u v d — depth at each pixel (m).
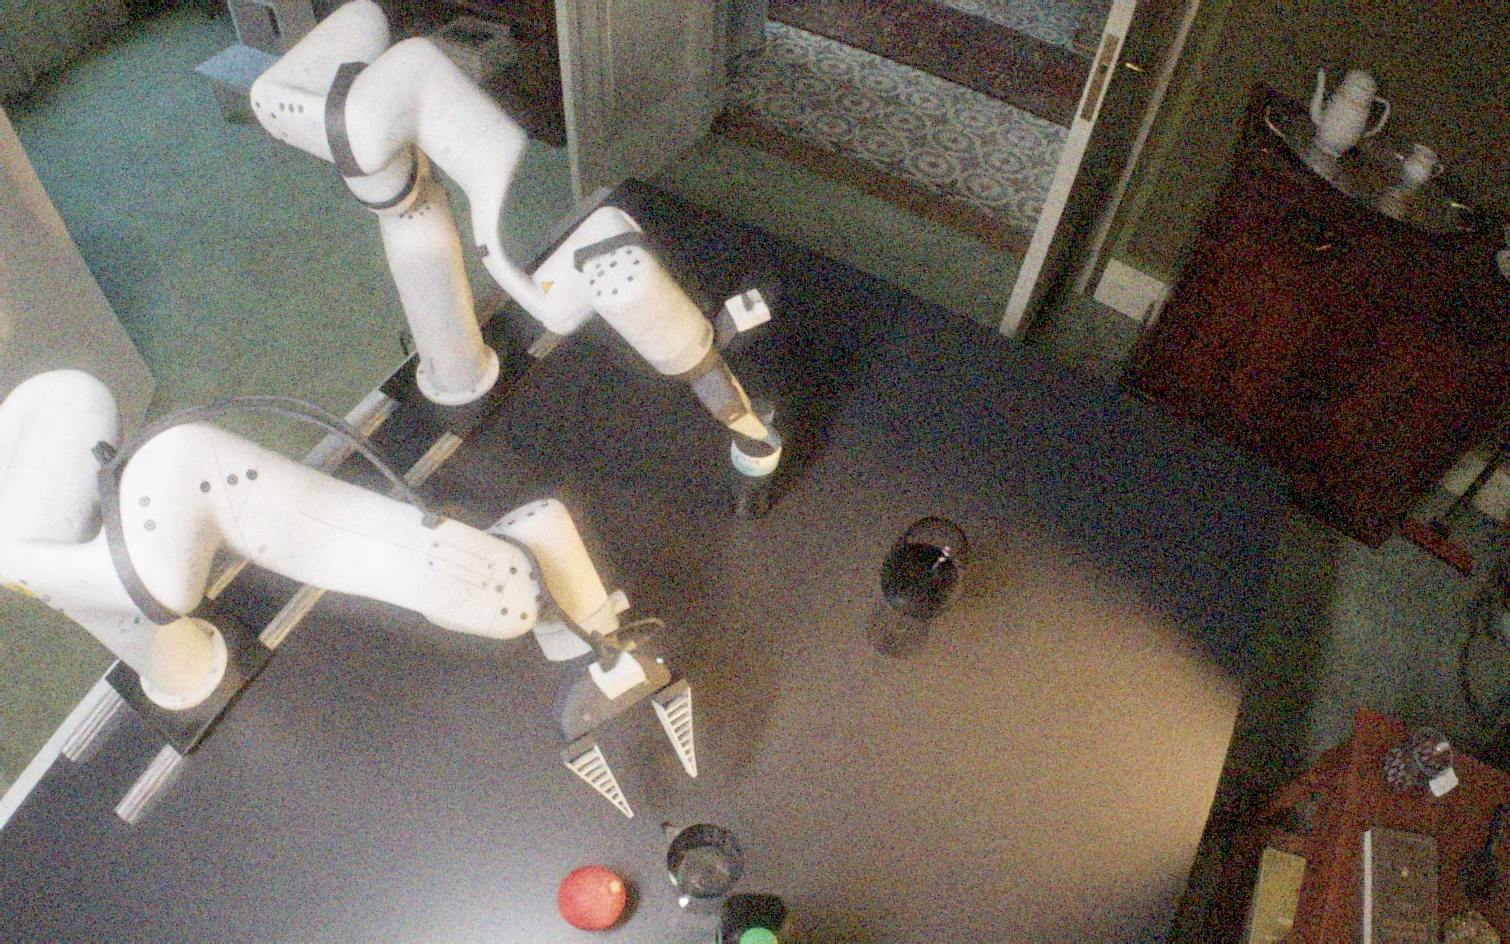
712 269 1.498
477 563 0.657
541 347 1.348
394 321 2.398
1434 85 1.619
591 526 1.197
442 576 0.637
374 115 0.725
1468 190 1.729
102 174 2.799
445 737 1.016
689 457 1.271
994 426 1.338
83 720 0.954
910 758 1.038
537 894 0.921
